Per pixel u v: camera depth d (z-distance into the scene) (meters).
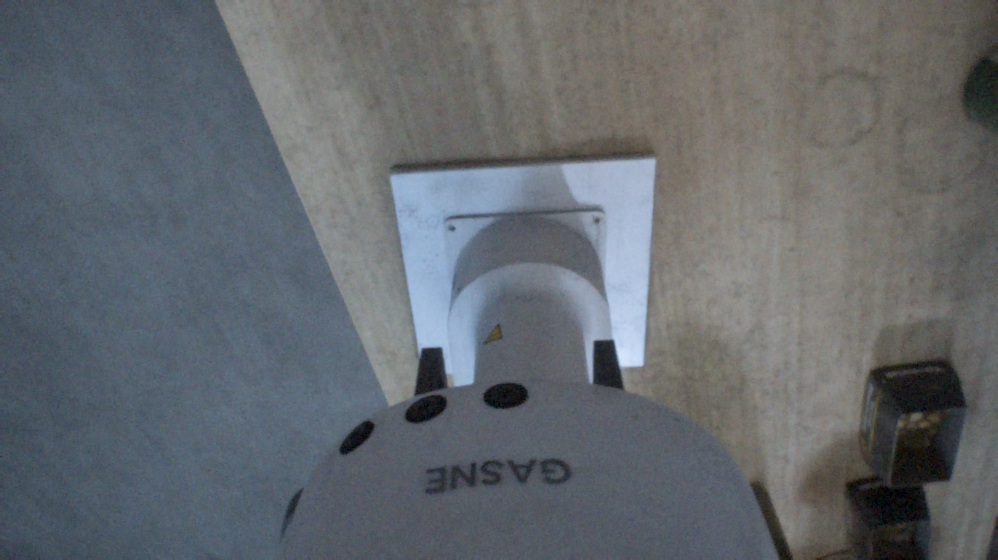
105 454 2.067
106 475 2.119
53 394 1.937
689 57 0.497
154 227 1.629
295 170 0.555
